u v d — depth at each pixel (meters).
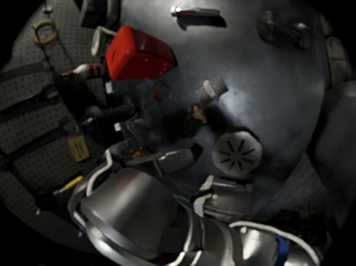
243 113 0.150
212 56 0.132
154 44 0.113
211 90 0.134
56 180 0.186
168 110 0.237
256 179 0.180
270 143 0.137
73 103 0.241
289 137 0.109
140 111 0.295
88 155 0.331
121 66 0.103
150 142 0.335
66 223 0.172
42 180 0.131
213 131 0.199
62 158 0.220
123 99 0.322
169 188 0.423
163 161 0.112
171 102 0.222
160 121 0.267
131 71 0.128
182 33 0.130
